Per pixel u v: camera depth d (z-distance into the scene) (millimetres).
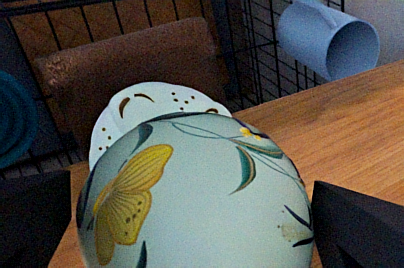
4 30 868
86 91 546
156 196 75
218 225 73
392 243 70
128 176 79
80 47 531
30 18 859
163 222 72
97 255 77
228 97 1219
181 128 88
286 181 88
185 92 144
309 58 655
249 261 73
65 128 994
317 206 101
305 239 85
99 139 135
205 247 71
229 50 1173
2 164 530
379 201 88
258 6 1103
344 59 728
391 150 353
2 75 493
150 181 77
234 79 1218
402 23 773
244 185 79
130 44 555
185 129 87
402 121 346
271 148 94
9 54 890
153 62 578
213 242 71
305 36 651
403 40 786
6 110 512
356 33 706
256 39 1175
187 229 72
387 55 832
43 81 925
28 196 71
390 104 328
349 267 87
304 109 293
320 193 100
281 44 711
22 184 72
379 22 816
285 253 78
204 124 90
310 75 1065
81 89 540
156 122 92
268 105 295
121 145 88
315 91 314
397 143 355
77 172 230
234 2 1152
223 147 84
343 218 88
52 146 998
